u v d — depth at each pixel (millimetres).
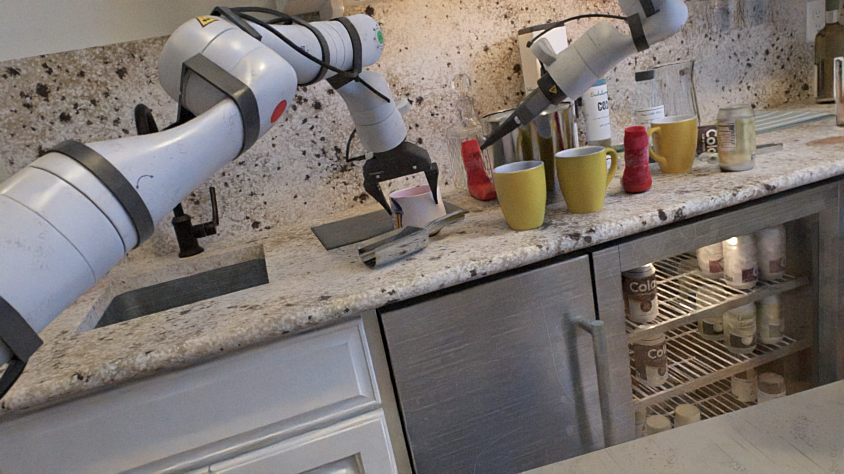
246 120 523
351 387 948
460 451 1036
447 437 1022
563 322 1042
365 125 913
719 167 1206
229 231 1398
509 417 1051
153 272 1241
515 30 1501
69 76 1235
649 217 996
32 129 1236
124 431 857
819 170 1085
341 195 1459
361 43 789
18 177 414
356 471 995
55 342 915
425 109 1476
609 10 1566
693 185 1112
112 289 1215
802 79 1805
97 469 857
